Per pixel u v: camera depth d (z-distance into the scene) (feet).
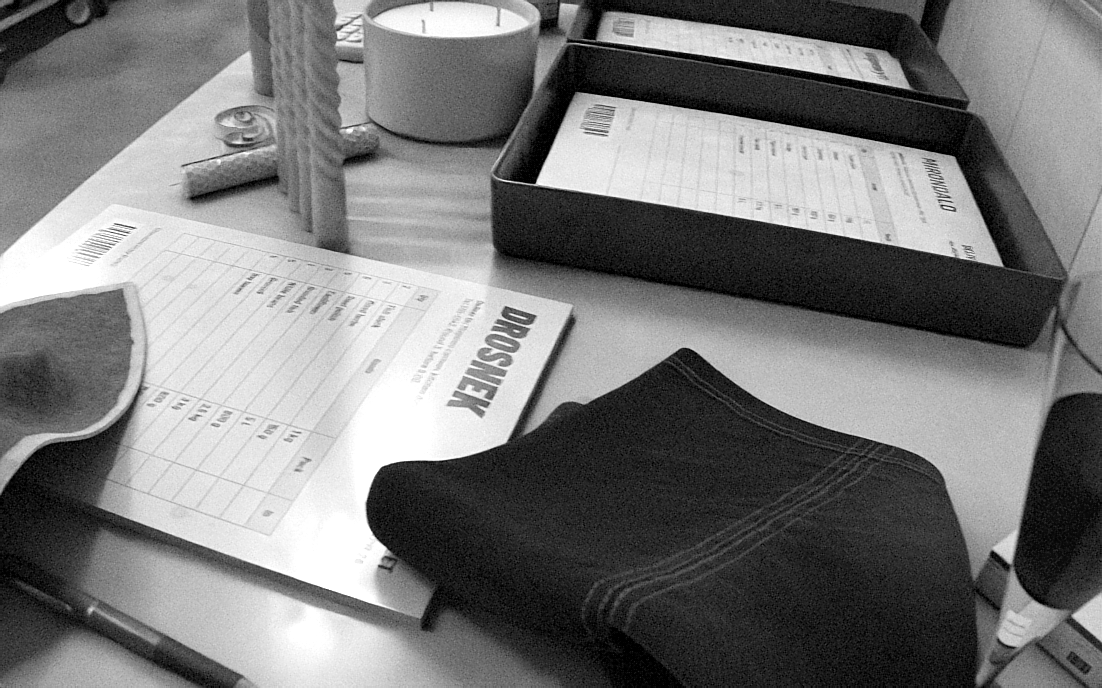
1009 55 2.595
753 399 1.428
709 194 1.886
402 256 1.715
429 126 2.077
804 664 0.847
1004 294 1.565
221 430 1.272
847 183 1.993
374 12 2.148
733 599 0.887
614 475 1.211
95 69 8.911
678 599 0.855
